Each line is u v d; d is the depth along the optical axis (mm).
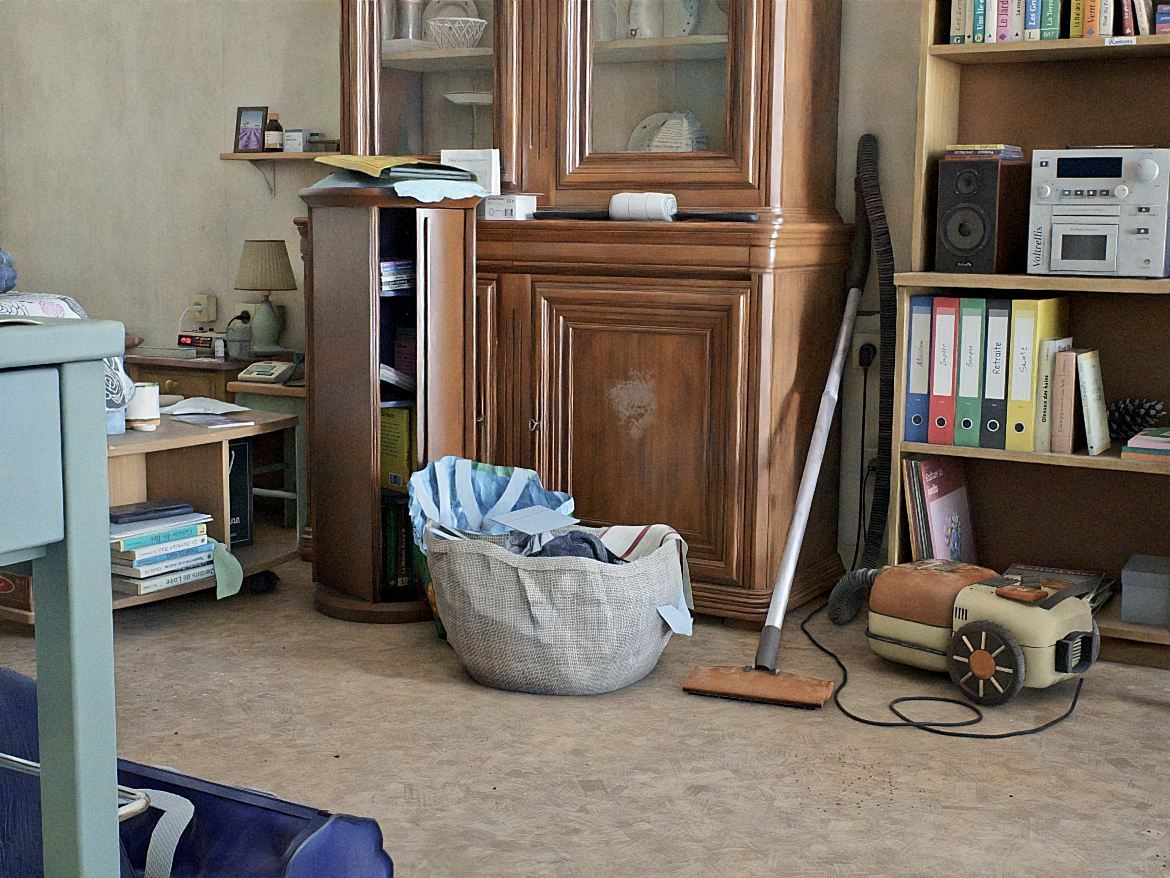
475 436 3587
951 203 3355
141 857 1818
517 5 3710
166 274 4912
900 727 2797
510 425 3725
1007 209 3335
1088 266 3162
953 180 3347
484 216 3753
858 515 3819
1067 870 2185
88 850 859
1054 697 2984
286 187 4625
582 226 3535
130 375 4690
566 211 3608
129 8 4867
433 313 3432
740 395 3405
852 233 3747
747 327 3383
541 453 3679
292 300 4661
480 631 2944
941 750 2677
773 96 3409
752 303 3370
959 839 2291
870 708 2904
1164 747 2705
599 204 3660
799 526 3192
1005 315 3258
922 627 3043
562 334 3631
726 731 2764
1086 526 3521
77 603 839
